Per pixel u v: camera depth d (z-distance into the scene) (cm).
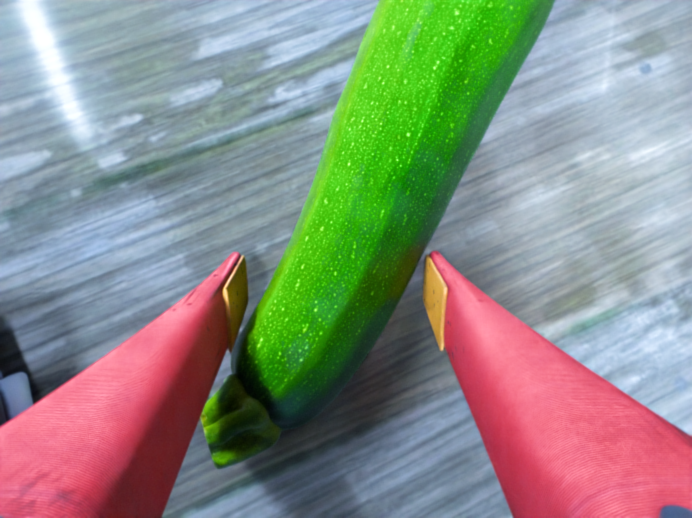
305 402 13.4
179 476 15.8
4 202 16.8
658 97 19.6
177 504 15.6
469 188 18.3
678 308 18.2
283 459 16.1
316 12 19.0
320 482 16.1
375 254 13.7
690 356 17.9
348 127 14.4
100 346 16.2
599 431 7.1
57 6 18.1
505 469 8.5
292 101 18.3
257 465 16.0
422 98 13.8
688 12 20.4
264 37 18.6
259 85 18.3
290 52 18.6
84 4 18.2
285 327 13.3
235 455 13.5
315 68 18.6
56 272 16.5
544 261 18.1
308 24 18.9
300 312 13.4
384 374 16.9
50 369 16.0
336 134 14.7
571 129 19.1
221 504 15.7
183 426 9.3
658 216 18.8
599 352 17.6
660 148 19.3
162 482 8.2
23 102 17.4
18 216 16.7
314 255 13.8
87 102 17.6
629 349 17.8
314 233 14.0
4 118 17.3
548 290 17.9
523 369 8.8
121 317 16.4
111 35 18.1
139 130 17.6
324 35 18.9
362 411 16.6
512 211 18.3
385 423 16.6
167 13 18.5
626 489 6.1
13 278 16.4
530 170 18.6
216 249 17.1
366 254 13.6
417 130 13.8
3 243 16.5
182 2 18.6
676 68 19.9
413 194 14.0
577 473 6.6
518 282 17.8
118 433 7.3
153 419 8.1
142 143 17.5
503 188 18.4
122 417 7.6
